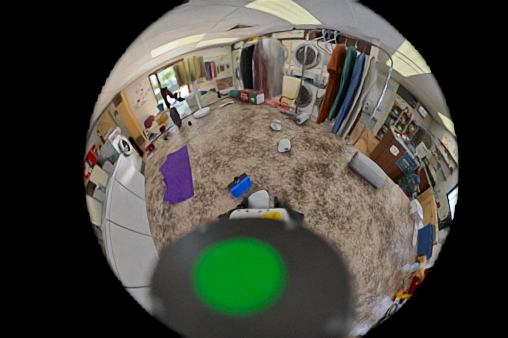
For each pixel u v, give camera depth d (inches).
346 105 18.05
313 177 15.12
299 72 64.76
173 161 15.20
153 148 18.68
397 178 41.09
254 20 20.80
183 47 27.85
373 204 12.14
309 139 20.24
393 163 44.30
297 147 18.66
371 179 13.46
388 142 43.10
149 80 31.91
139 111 42.42
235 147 18.24
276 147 18.44
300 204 12.77
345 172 15.83
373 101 132.49
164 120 28.20
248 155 17.19
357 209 11.97
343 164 16.86
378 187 13.08
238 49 74.29
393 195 12.65
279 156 17.24
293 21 20.94
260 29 36.60
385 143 48.41
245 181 12.26
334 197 13.26
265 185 14.20
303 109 91.49
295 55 53.76
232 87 130.16
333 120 67.40
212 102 33.97
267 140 19.46
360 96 14.54
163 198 11.42
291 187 14.13
